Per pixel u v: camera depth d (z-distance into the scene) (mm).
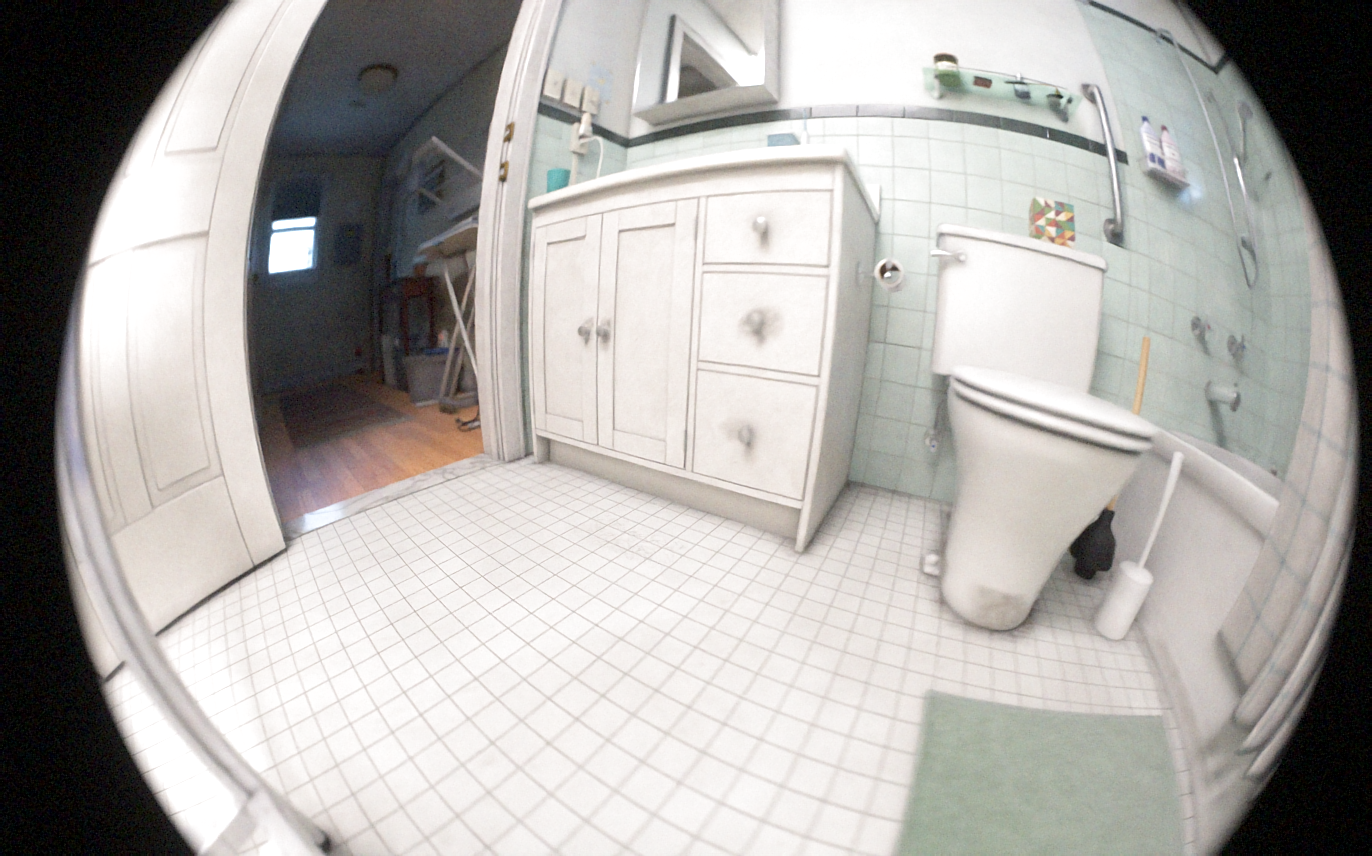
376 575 607
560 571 729
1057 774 264
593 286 950
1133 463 329
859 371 1056
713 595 701
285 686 295
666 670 526
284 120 1108
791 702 475
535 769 343
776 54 927
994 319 759
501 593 642
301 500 798
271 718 232
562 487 1089
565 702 449
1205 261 427
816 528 931
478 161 1798
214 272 298
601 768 362
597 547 822
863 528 957
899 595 699
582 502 1013
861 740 406
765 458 835
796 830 293
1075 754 280
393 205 2864
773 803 329
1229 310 404
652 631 602
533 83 862
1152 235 542
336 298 2770
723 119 1119
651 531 903
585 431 1085
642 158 1313
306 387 2555
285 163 1634
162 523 225
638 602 668
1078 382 680
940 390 1049
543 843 253
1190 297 510
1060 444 372
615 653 548
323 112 1356
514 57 816
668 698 477
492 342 1118
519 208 1021
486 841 235
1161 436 536
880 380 1135
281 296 2190
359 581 576
